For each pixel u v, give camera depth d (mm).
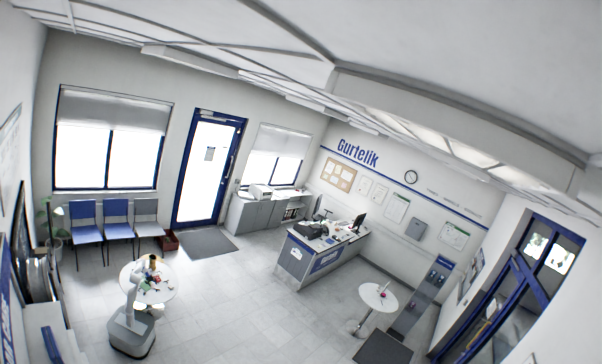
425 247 5004
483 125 383
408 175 5271
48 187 2159
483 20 161
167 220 3969
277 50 662
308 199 6785
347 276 4929
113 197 3027
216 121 4045
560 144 284
